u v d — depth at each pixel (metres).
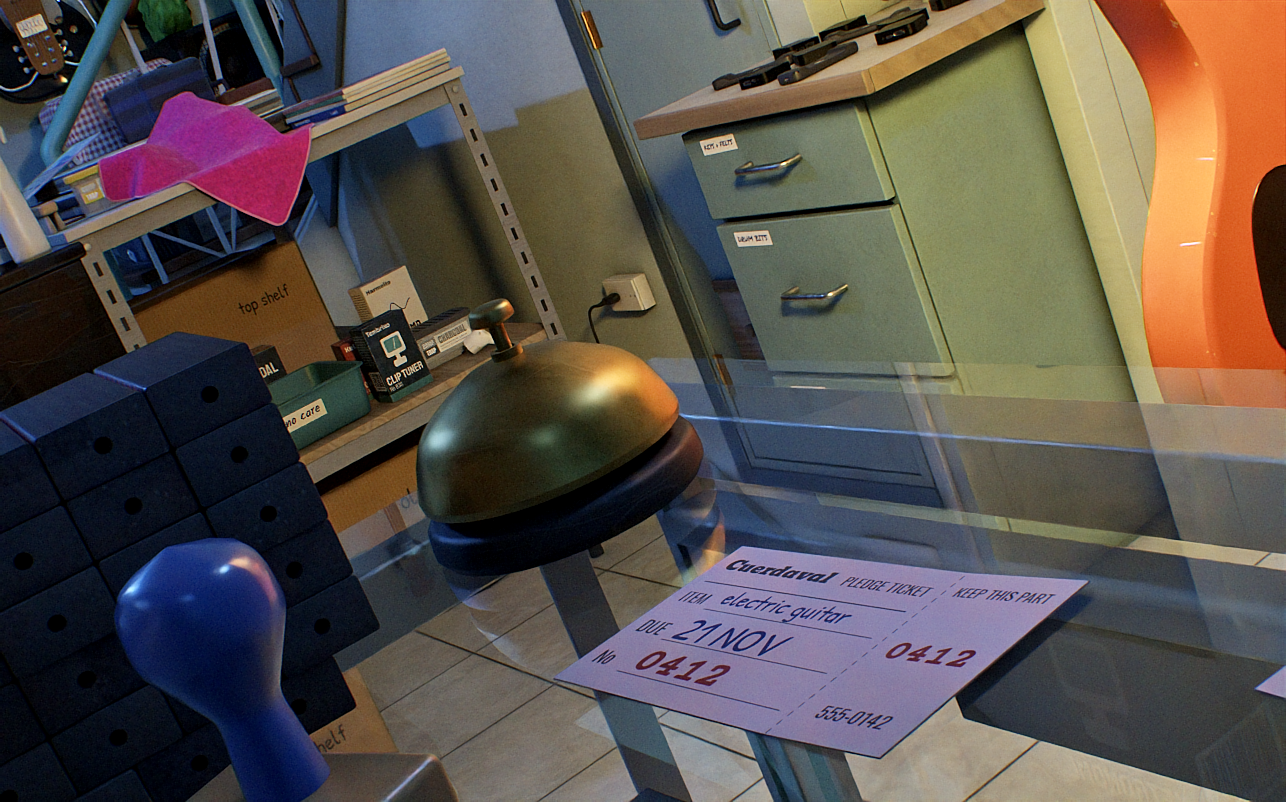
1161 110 0.874
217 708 0.298
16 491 0.344
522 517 0.433
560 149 3.286
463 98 3.007
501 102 3.390
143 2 4.626
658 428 0.439
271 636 0.298
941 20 2.128
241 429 0.365
